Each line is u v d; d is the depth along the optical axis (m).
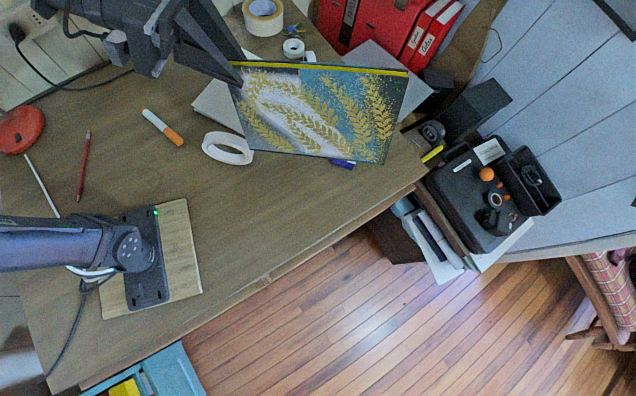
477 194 0.677
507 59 0.643
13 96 0.545
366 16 0.731
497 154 0.726
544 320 1.203
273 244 0.490
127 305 0.408
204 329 1.058
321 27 0.880
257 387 1.004
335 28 0.843
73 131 0.524
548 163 0.674
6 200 0.456
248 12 0.628
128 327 0.414
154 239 0.449
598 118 0.508
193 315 0.434
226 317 1.084
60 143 0.512
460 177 0.689
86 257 0.279
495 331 1.166
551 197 0.662
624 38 0.386
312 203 0.525
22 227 0.199
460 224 0.665
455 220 0.677
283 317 1.108
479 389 1.069
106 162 0.509
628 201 0.509
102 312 0.407
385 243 1.103
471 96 0.657
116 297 0.418
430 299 1.193
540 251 0.820
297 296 1.143
